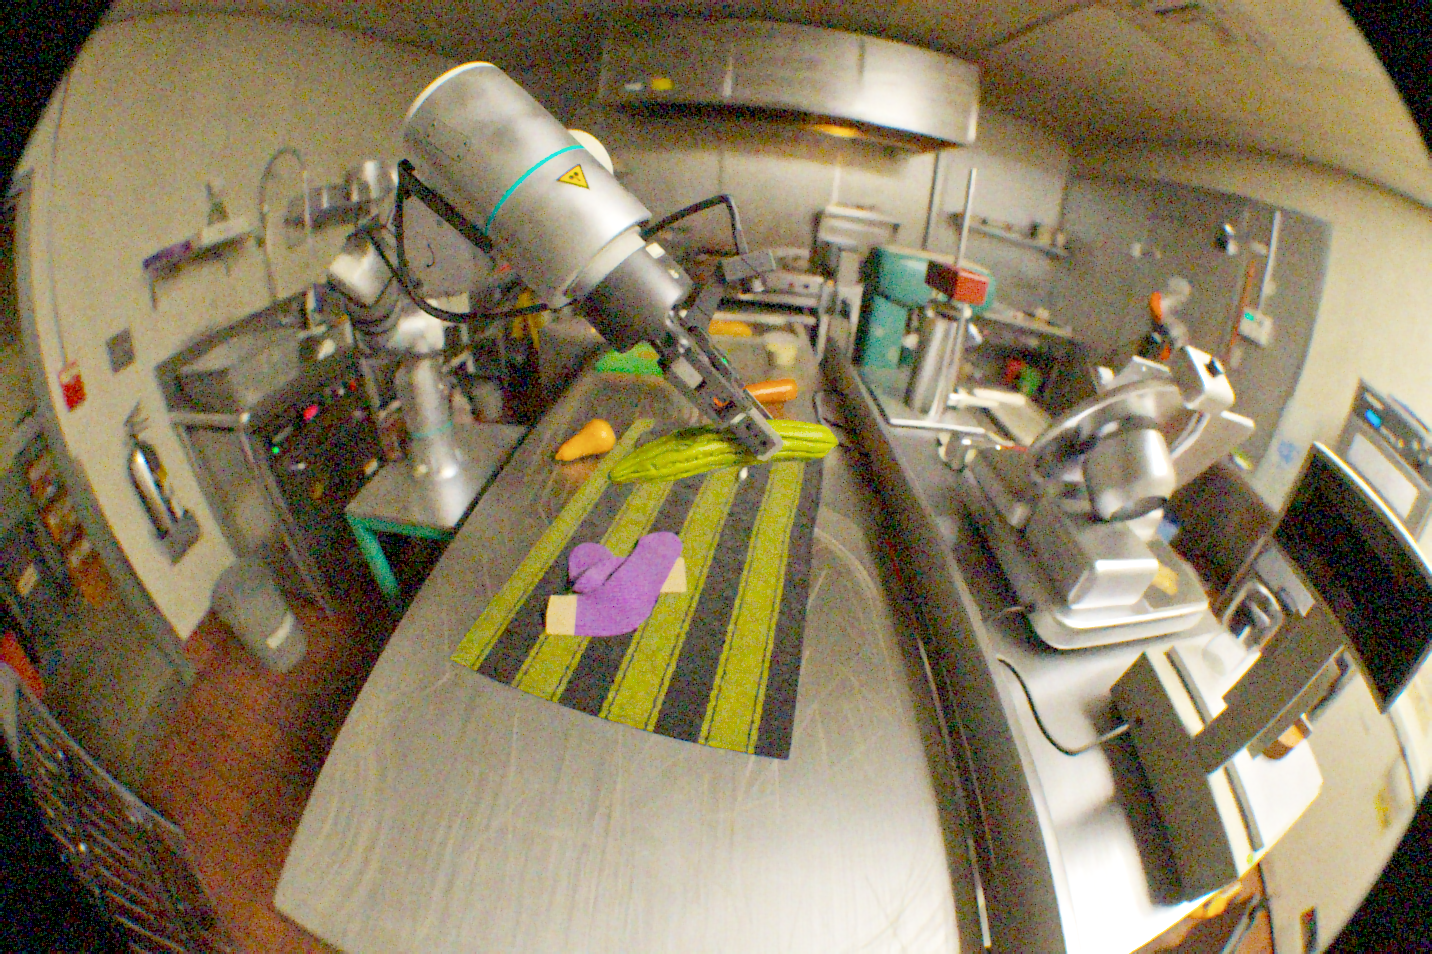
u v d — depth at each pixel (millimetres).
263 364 1040
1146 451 479
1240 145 1056
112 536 612
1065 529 563
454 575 618
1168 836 262
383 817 307
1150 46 818
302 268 1559
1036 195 3090
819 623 609
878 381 1411
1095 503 548
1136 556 500
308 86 1110
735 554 712
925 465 990
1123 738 413
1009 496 691
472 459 1123
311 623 1372
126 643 817
